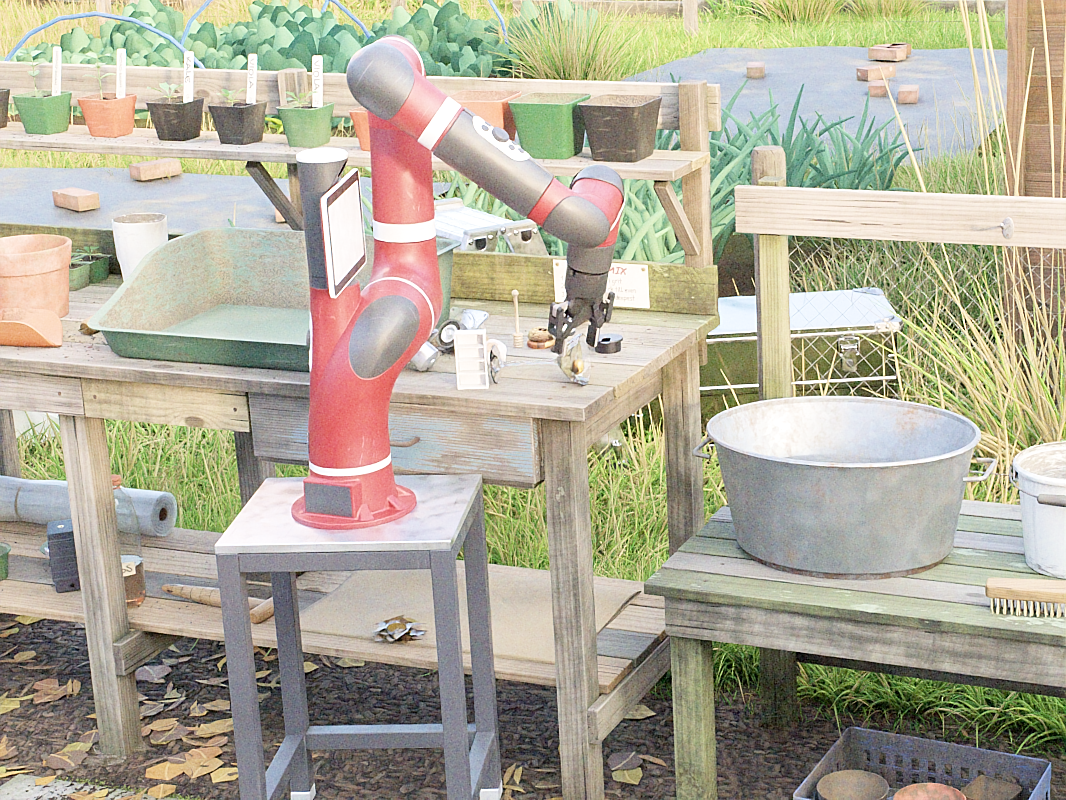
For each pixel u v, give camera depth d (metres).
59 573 4.289
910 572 3.619
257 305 4.222
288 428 3.765
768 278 3.973
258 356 3.780
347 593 4.236
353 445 3.376
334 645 3.992
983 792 3.780
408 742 3.749
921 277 7.595
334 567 3.339
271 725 4.278
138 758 4.163
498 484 3.659
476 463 3.635
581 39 12.552
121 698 4.145
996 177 9.042
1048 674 3.396
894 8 14.738
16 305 4.151
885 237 3.837
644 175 3.815
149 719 4.332
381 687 4.432
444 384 3.665
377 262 3.512
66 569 4.291
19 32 16.067
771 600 3.541
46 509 4.649
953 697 4.231
